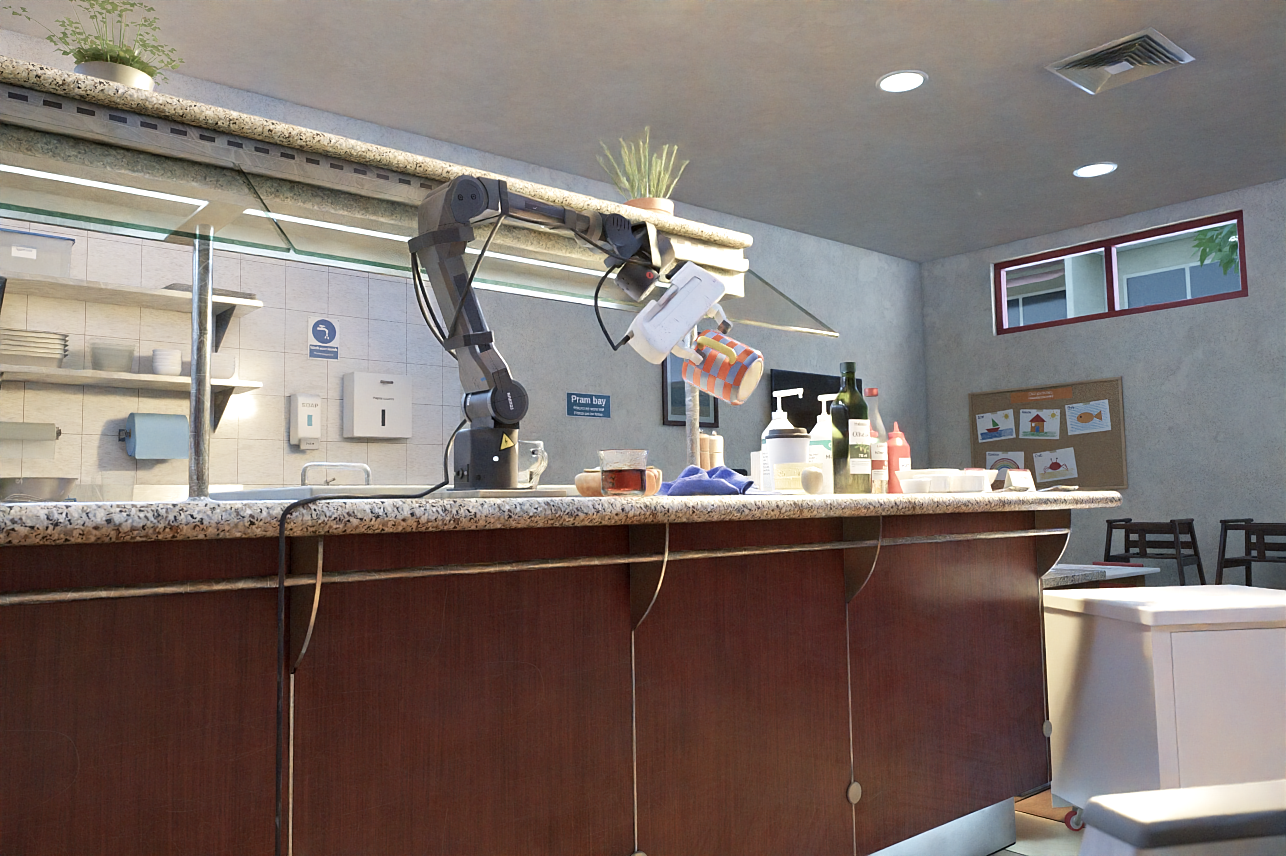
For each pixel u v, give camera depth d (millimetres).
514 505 1225
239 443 4197
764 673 1794
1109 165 5480
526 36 3870
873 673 2004
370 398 4466
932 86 4404
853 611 1976
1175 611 2220
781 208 6205
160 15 3659
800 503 1578
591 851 1514
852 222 6545
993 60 4152
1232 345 5960
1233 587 2662
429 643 1361
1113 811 360
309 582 1171
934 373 7580
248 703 1197
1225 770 2215
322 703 1257
